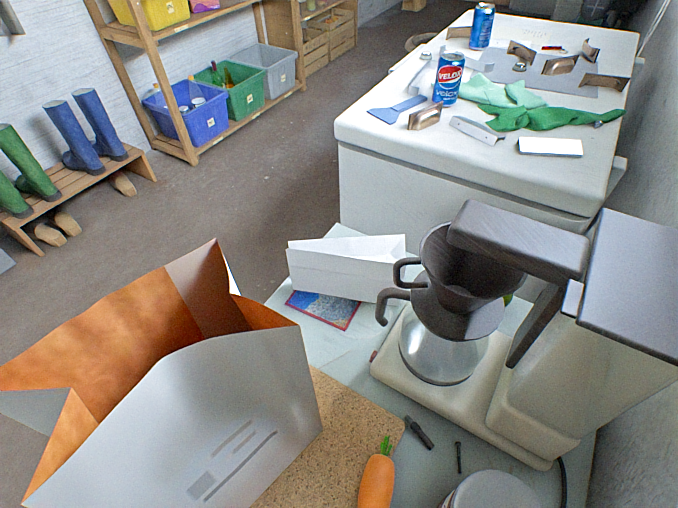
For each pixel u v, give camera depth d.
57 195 1.744
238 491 0.442
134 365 0.401
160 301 0.382
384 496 0.446
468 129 0.854
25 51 1.689
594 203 0.712
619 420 0.508
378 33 3.809
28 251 1.821
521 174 0.757
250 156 2.339
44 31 1.720
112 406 0.408
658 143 0.888
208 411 0.357
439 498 0.479
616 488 0.446
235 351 0.325
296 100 2.842
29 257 1.794
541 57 1.143
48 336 0.311
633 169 1.007
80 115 1.985
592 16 2.206
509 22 1.380
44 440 1.230
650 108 1.122
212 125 2.308
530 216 0.804
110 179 2.118
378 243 0.629
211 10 2.034
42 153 1.902
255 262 1.738
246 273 1.694
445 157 0.821
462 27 1.246
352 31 3.436
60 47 1.796
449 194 0.880
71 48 1.835
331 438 0.527
